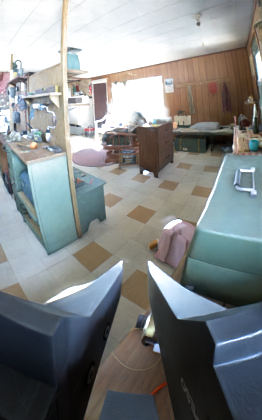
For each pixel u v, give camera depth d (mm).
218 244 146
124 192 1754
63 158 1056
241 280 92
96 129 4364
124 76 4987
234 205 204
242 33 2075
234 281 99
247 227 141
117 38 2319
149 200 1527
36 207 822
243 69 2797
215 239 153
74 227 982
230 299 85
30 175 854
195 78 3554
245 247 116
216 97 3183
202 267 144
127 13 1607
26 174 1163
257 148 870
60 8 1411
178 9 1519
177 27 1971
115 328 243
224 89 3010
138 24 1879
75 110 5592
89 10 1504
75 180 1306
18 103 1909
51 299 390
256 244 108
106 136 2920
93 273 629
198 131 2856
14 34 1827
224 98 2986
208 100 3306
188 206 1292
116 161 2850
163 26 1944
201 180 1756
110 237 1001
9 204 1339
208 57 3353
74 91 6437
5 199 1419
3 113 3606
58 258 739
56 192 956
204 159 2409
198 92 3484
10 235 880
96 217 1183
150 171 2143
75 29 1914
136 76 4753
